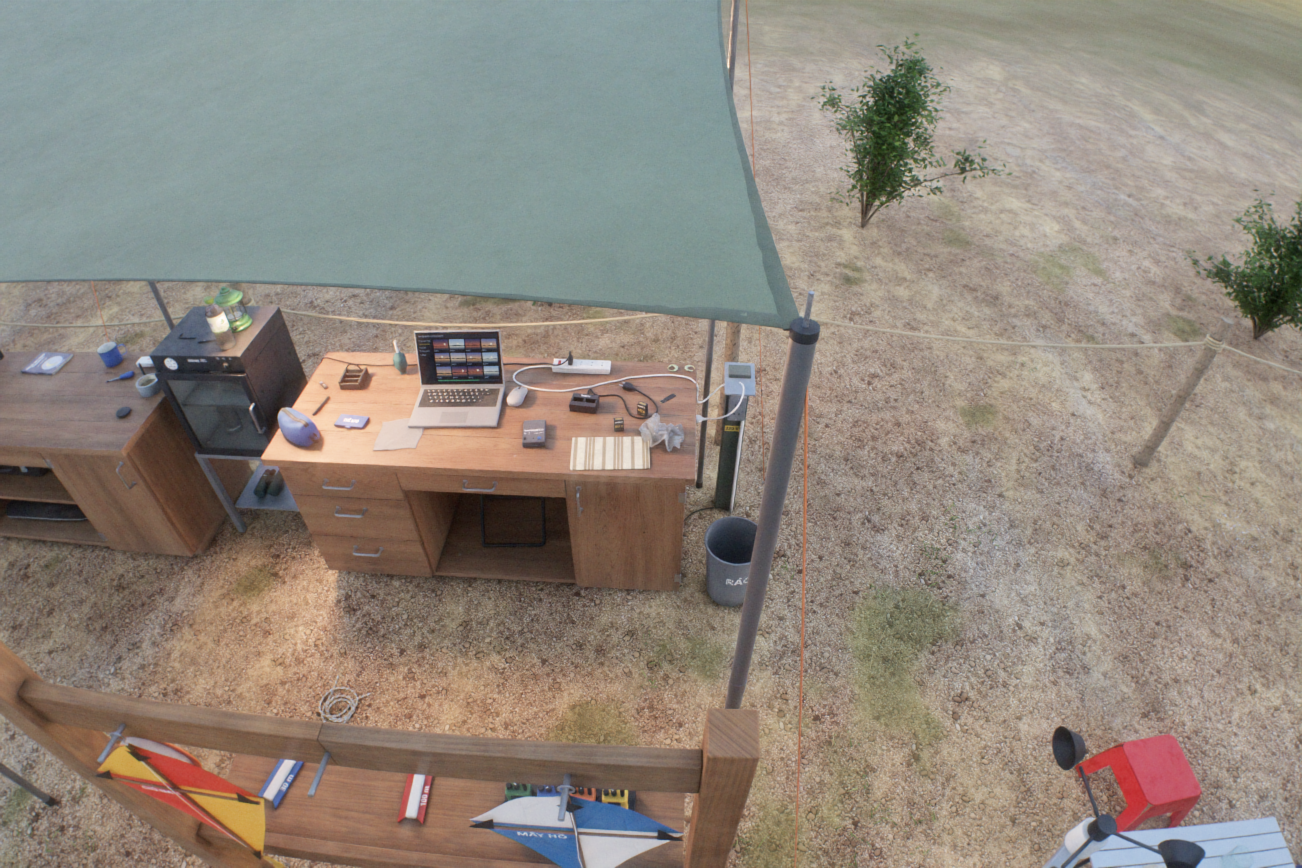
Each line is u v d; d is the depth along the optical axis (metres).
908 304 4.872
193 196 0.931
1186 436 3.938
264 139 1.064
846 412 3.983
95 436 2.559
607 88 1.111
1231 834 1.875
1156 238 6.013
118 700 1.018
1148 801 2.129
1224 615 2.997
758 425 3.879
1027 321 4.787
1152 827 2.310
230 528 3.234
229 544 3.163
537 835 1.207
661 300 0.741
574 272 0.774
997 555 3.251
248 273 0.770
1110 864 1.839
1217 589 3.108
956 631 2.943
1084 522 3.414
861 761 2.526
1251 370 4.503
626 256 0.796
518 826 1.165
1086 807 2.379
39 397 2.733
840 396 4.087
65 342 4.368
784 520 3.382
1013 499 3.520
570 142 0.997
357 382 2.791
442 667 2.761
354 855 1.488
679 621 2.957
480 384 2.776
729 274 0.774
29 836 2.121
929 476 3.626
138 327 4.494
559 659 2.810
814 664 2.822
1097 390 4.231
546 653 2.827
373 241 0.825
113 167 1.030
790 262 5.249
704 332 4.524
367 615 2.922
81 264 0.797
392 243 0.821
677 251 0.803
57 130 1.156
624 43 1.244
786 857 2.275
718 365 4.270
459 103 1.115
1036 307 4.936
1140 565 3.215
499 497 3.312
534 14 1.385
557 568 3.039
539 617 2.951
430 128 1.056
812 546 3.270
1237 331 4.884
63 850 2.106
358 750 1.018
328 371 2.865
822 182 6.429
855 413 3.979
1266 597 3.069
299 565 3.095
